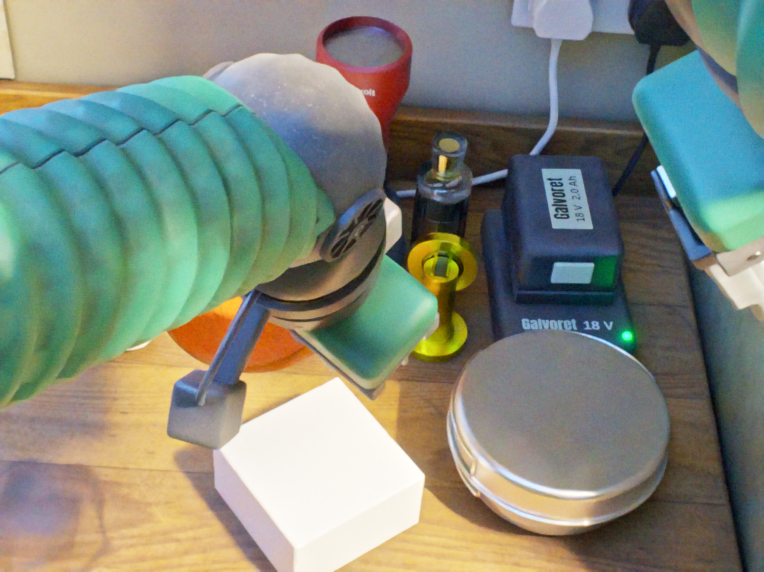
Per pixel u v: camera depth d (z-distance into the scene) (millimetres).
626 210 1146
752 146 338
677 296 1078
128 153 352
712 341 1038
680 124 347
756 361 924
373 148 446
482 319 1048
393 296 570
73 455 935
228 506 914
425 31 1067
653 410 902
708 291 1059
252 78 437
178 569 877
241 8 1057
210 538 895
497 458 866
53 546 884
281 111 430
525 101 1113
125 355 1001
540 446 875
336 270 481
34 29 1077
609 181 1146
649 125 353
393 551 896
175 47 1085
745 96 203
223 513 909
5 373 307
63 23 1072
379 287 571
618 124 1115
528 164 1043
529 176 1033
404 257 1083
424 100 1115
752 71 197
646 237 1124
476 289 1070
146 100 374
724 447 988
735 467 957
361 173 441
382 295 570
